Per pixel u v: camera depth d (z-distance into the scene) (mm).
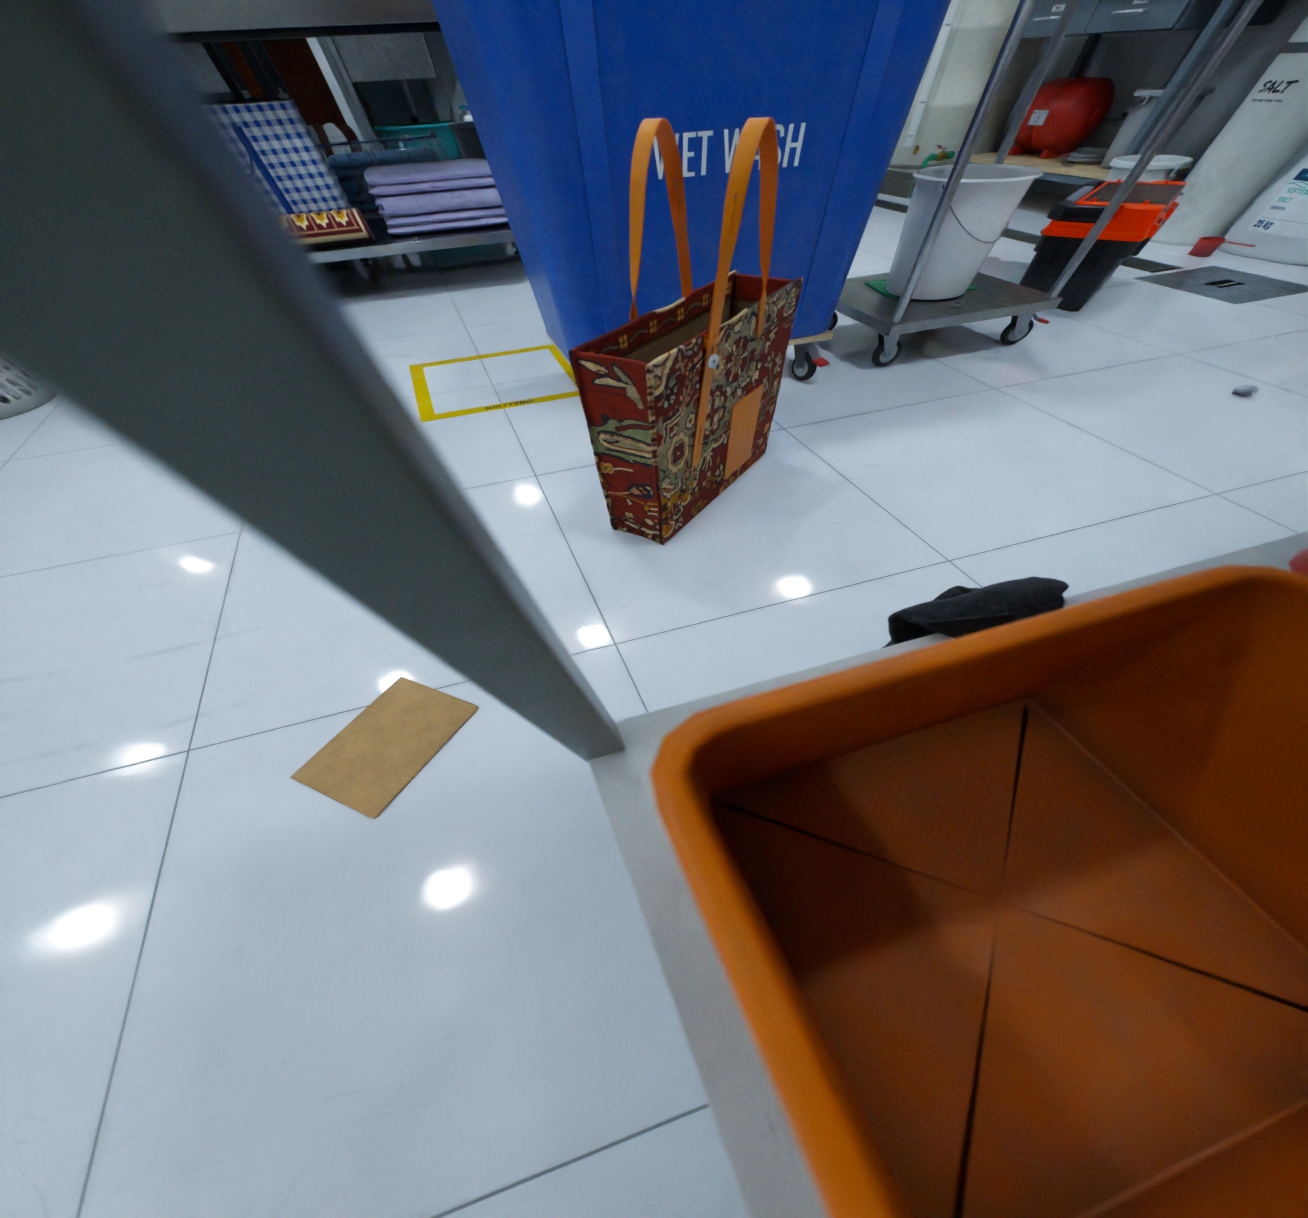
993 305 1178
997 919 315
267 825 550
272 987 451
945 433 1047
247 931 482
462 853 522
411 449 91
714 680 654
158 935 482
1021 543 809
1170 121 898
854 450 1016
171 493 1010
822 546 823
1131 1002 285
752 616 726
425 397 1262
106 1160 382
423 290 1891
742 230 864
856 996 292
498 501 946
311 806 562
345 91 3076
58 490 1034
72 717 655
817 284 1001
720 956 153
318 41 2676
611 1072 404
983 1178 243
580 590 777
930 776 378
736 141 742
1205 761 311
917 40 694
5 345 57
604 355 540
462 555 117
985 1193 240
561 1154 375
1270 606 254
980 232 1067
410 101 3044
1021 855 339
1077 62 2271
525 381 1304
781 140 757
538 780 572
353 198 2038
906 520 860
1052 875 330
